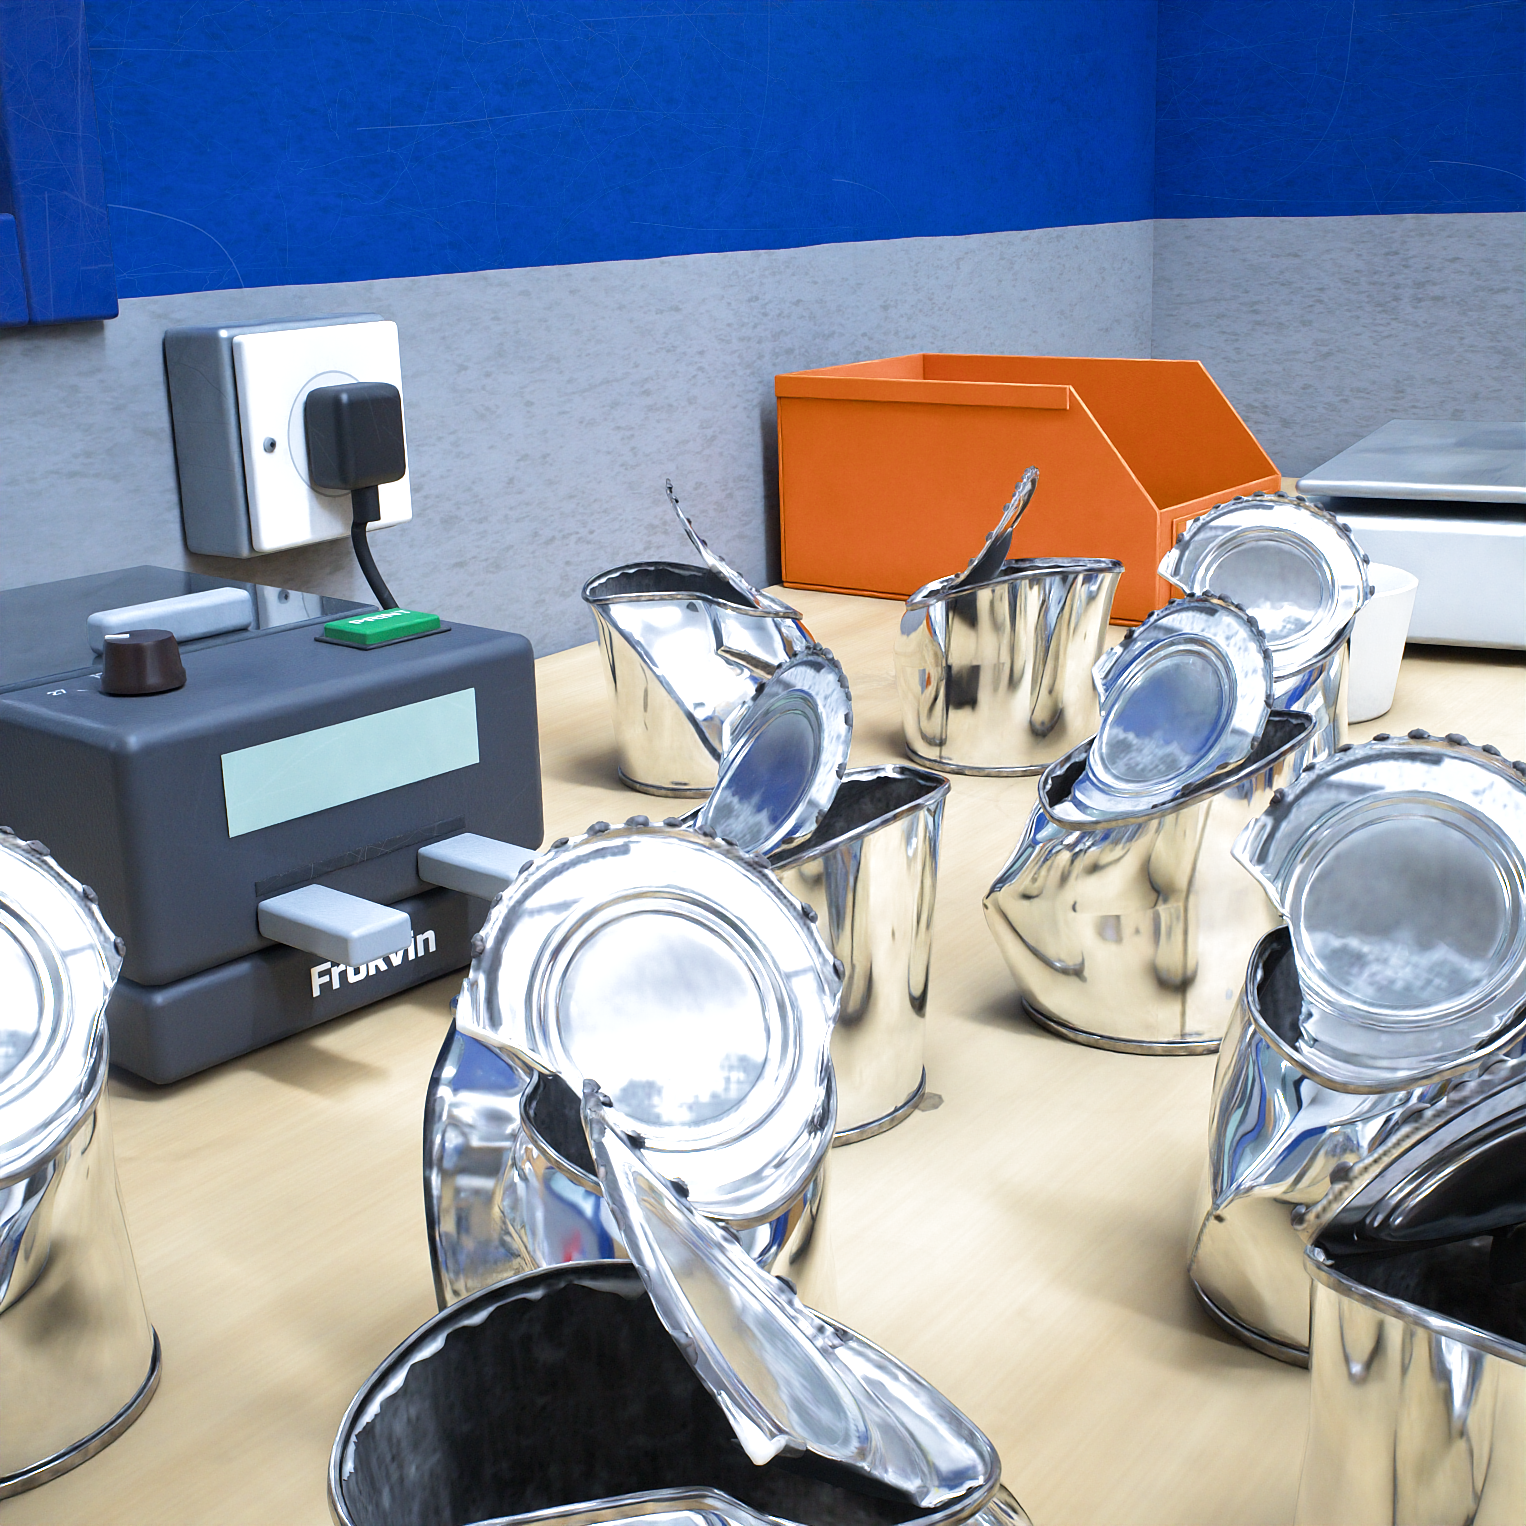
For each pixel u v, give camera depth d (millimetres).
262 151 827
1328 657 671
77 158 742
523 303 968
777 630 764
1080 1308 411
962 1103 504
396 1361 259
